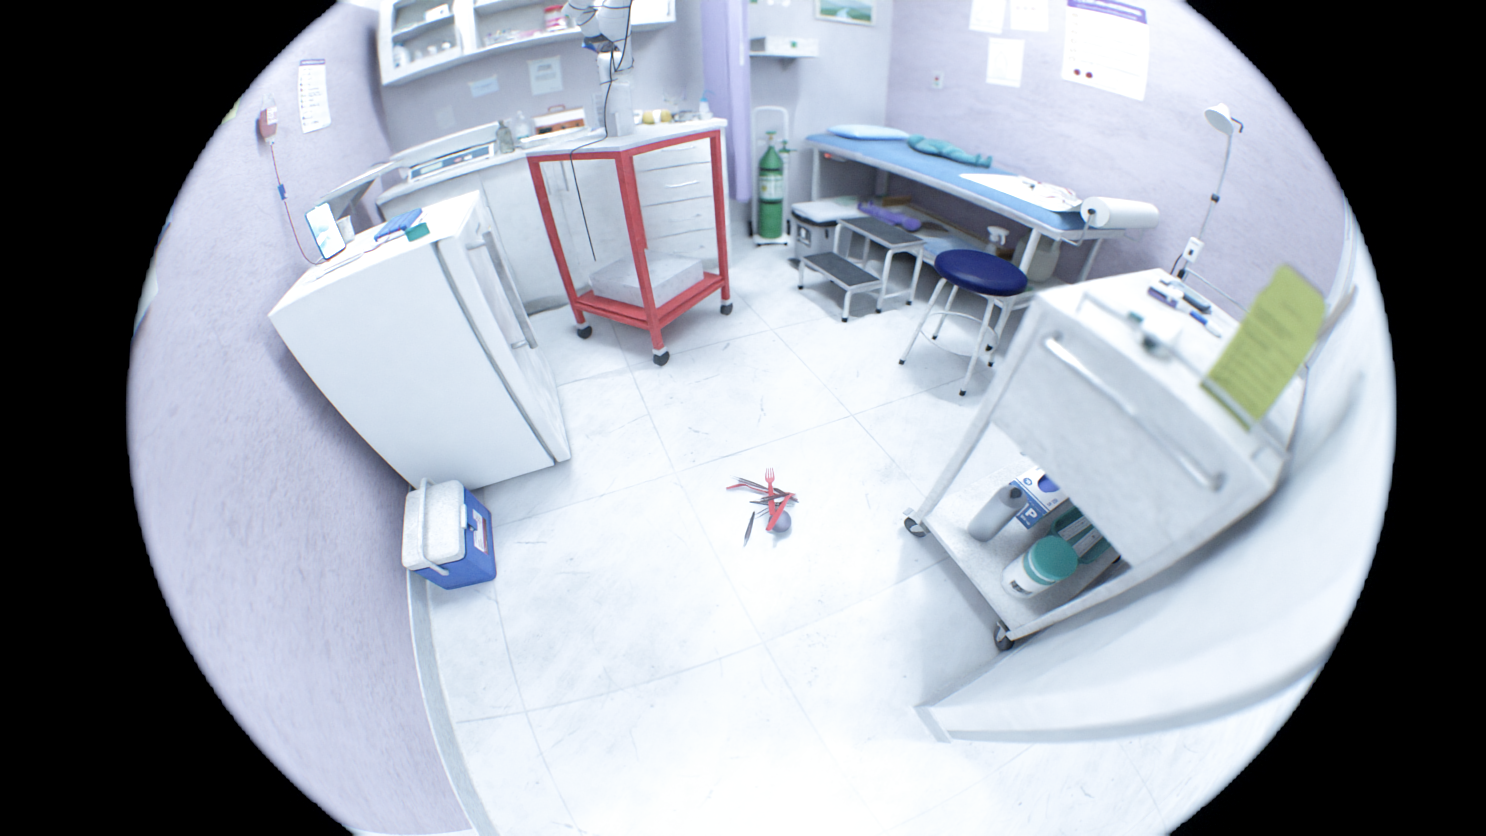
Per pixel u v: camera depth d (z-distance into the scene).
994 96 1.555
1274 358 0.264
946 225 2.164
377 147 1.164
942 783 0.621
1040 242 1.532
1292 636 0.098
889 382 1.567
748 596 0.999
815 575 1.038
